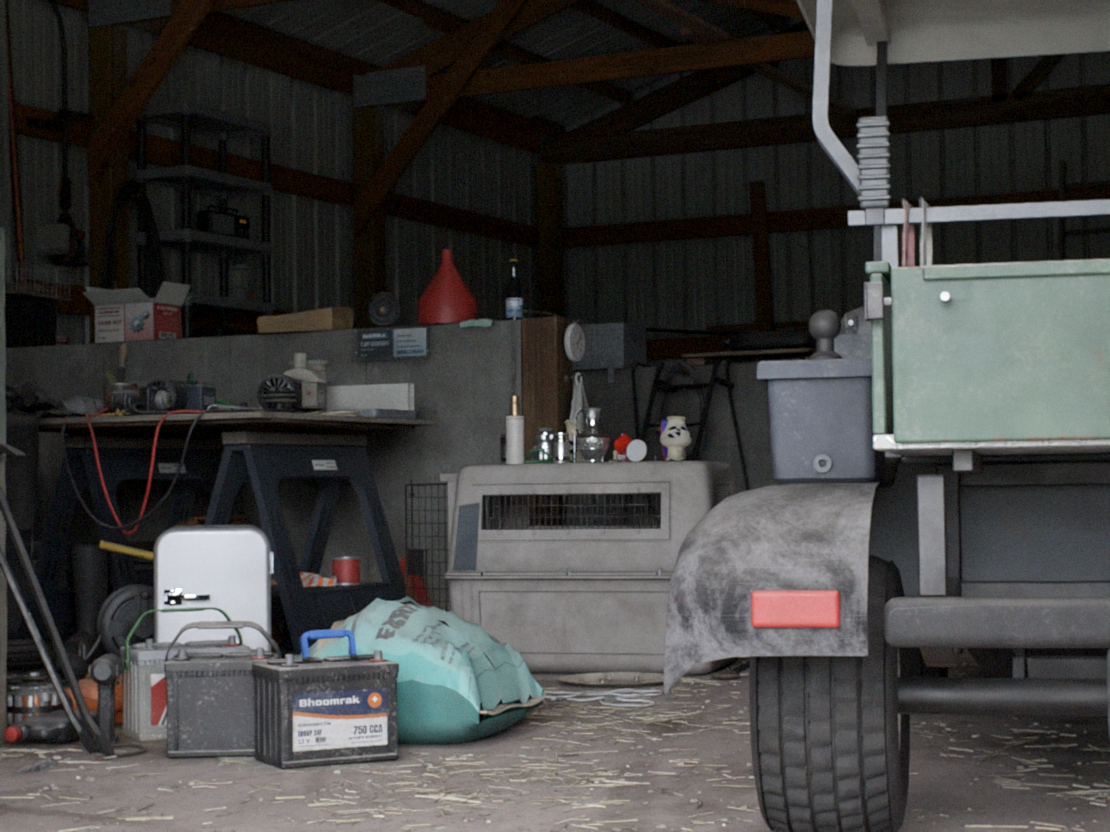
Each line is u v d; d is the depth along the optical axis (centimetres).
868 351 358.5
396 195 1251.0
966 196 1304.7
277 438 634.6
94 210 984.4
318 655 441.1
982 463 353.7
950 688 304.2
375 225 1200.7
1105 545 362.3
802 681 289.6
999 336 267.5
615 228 1412.4
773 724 291.2
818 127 373.9
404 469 733.6
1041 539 364.8
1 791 375.8
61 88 976.6
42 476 809.1
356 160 1205.2
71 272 979.3
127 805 356.8
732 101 1379.7
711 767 394.1
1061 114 1270.4
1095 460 349.2
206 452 704.7
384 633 438.0
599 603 589.4
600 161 1423.2
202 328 1035.4
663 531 584.5
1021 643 263.5
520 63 1291.3
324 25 1136.7
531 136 1420.2
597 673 581.8
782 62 1363.8
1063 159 1277.2
